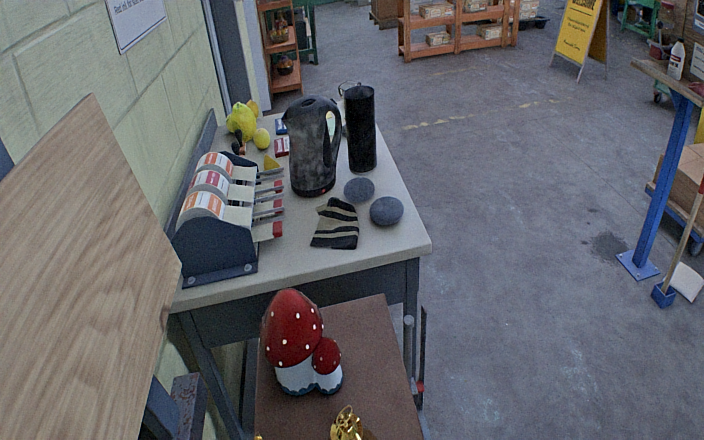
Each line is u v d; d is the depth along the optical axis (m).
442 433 1.508
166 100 1.099
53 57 0.567
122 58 0.833
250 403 1.380
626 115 3.369
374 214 0.969
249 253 0.901
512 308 1.919
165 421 0.484
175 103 1.177
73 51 0.630
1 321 0.260
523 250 2.216
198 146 1.300
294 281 0.888
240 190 0.994
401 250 0.899
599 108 3.522
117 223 0.459
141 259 0.496
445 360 1.752
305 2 5.113
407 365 0.930
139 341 0.448
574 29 4.044
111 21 0.783
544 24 5.801
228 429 1.148
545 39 5.394
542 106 3.658
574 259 2.109
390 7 6.674
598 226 2.285
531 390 1.584
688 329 1.646
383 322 0.680
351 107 1.074
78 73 0.644
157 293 0.516
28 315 0.291
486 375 1.669
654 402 1.435
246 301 0.923
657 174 2.173
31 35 0.507
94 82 0.700
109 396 0.370
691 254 1.969
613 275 1.979
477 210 2.549
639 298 1.838
